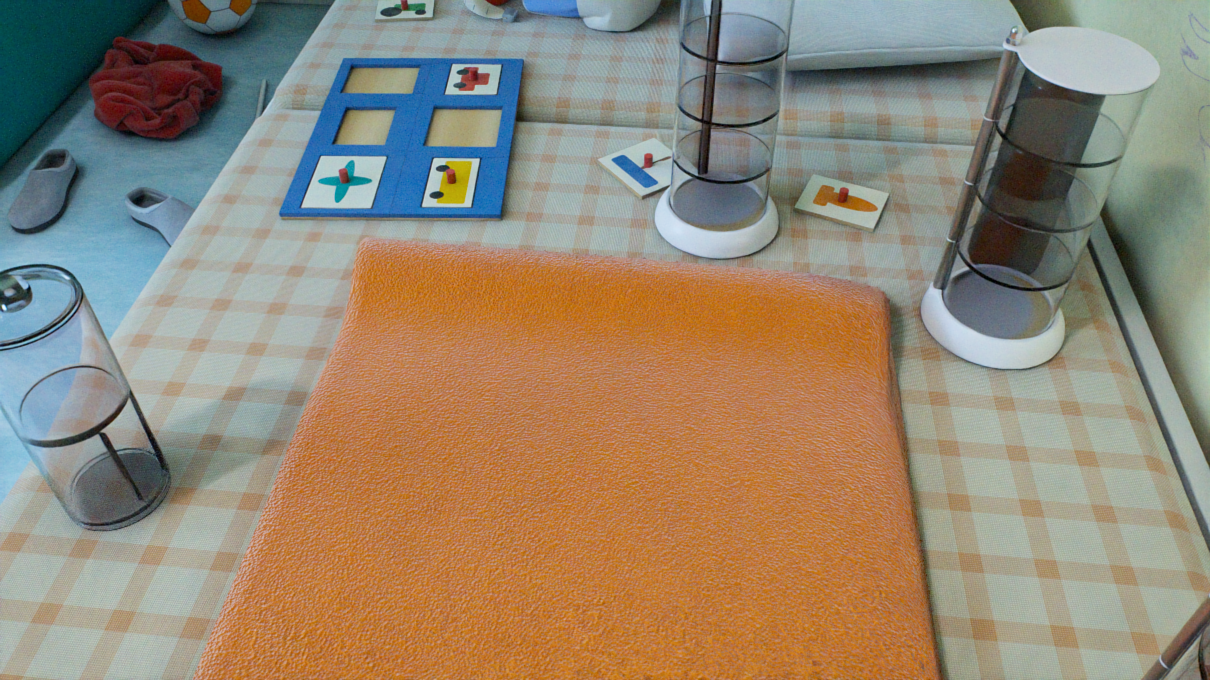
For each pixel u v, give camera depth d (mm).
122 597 642
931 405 762
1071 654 611
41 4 1728
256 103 1817
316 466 691
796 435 712
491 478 687
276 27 2035
